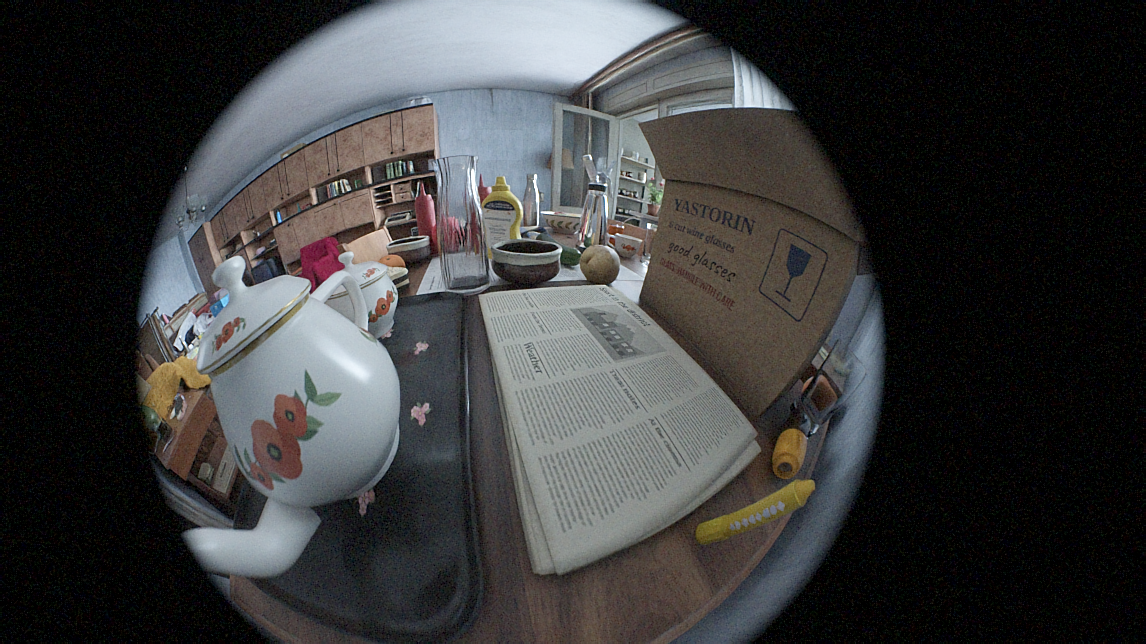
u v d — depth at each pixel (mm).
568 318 228
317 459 59
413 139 1535
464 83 1256
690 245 195
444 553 83
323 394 67
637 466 104
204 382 441
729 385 164
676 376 157
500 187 362
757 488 80
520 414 137
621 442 117
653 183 1428
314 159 1253
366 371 91
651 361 173
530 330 210
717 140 76
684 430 117
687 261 207
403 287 341
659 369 165
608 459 109
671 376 158
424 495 109
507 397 148
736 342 153
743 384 144
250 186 962
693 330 218
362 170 1739
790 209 52
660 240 246
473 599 60
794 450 64
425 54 605
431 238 520
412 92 1227
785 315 89
